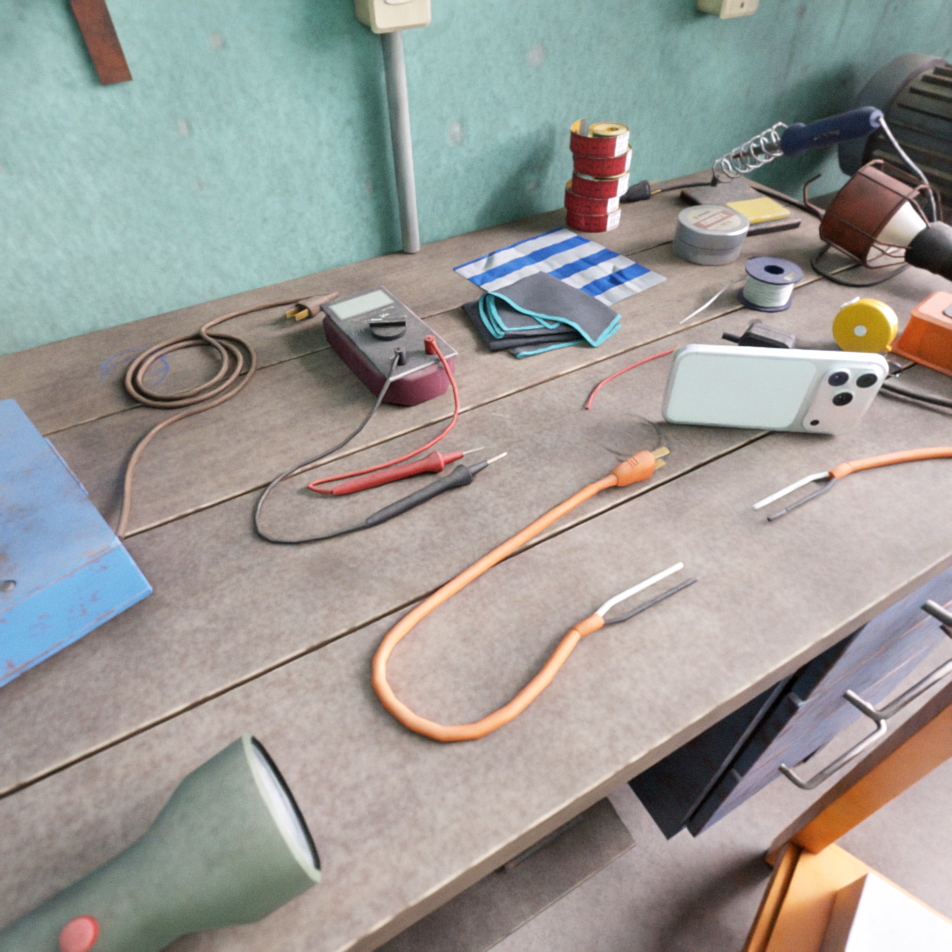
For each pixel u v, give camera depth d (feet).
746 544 1.396
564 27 2.209
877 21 2.918
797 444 1.620
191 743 1.107
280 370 1.875
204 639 1.251
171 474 1.575
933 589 1.622
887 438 1.630
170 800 0.869
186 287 2.121
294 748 1.099
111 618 1.288
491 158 2.382
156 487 1.544
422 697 1.160
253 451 1.630
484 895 2.904
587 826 3.098
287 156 2.024
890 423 1.671
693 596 1.304
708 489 1.514
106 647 1.242
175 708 1.153
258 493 1.527
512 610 1.287
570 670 1.193
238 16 1.740
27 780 1.071
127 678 1.195
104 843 0.999
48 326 1.986
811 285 2.179
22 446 1.372
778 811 3.657
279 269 2.242
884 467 1.557
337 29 1.875
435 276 2.262
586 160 2.325
